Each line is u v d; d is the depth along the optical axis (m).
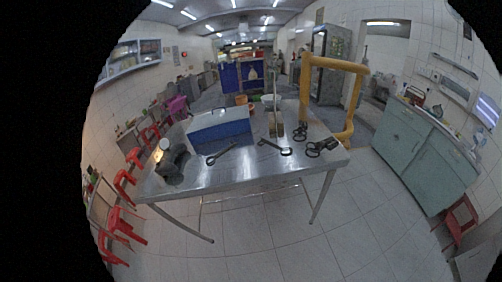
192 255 0.621
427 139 0.845
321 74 2.128
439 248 0.621
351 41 1.661
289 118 0.561
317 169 0.375
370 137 1.930
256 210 0.999
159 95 1.001
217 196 1.043
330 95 2.535
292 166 0.356
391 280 0.563
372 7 0.783
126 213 0.528
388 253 0.738
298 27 3.281
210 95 3.616
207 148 0.393
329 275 0.666
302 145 0.425
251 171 0.334
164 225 0.703
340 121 2.224
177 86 1.210
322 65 0.714
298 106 0.675
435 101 0.824
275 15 3.025
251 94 3.270
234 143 0.406
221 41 3.066
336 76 2.228
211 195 1.041
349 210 1.041
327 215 1.007
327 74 2.155
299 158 0.380
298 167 0.355
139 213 0.646
